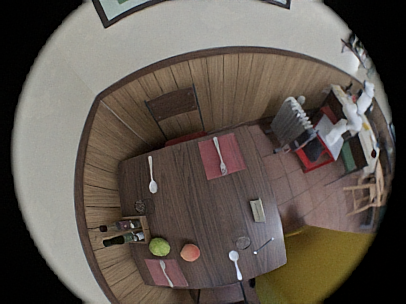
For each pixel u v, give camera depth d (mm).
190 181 531
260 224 422
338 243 250
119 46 323
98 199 416
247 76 730
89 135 450
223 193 495
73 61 217
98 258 228
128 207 509
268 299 264
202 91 801
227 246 404
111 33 233
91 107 453
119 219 508
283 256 331
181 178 540
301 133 808
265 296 320
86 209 316
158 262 388
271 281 323
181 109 805
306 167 1145
